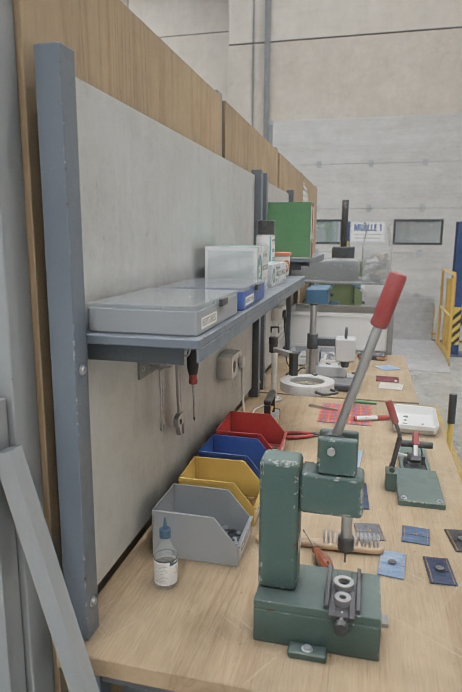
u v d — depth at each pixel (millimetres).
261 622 906
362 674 846
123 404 1062
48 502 891
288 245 2359
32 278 825
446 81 7916
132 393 1101
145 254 1129
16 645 856
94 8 950
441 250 8245
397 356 3109
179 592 1038
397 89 8085
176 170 1283
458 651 894
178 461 1406
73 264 804
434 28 7836
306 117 8453
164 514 1134
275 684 826
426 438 1841
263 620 905
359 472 880
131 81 1108
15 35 763
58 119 760
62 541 886
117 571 1102
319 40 8215
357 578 945
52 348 827
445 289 8331
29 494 796
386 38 7999
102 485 991
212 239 1608
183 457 1445
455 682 831
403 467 1574
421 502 1366
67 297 805
